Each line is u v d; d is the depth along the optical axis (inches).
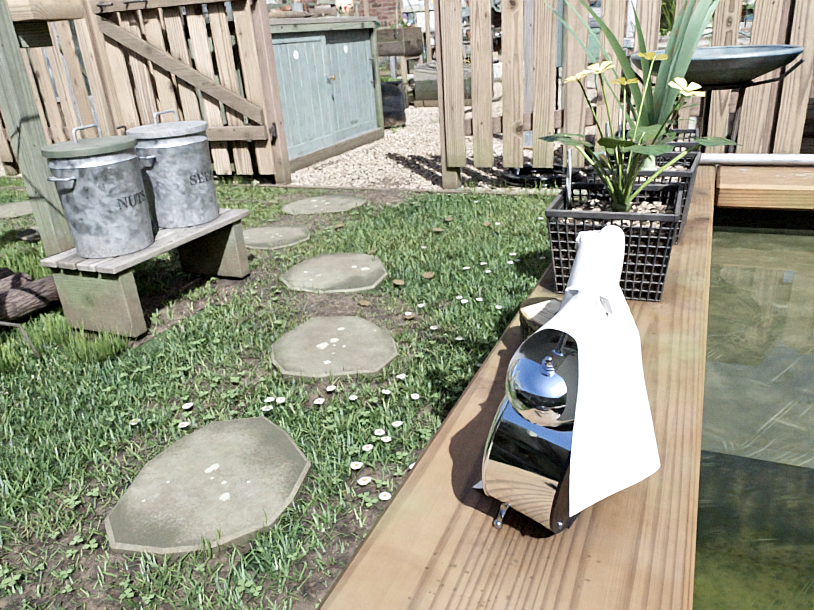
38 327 76.84
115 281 69.80
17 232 121.34
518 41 111.65
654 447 15.53
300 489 46.41
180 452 50.84
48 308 83.02
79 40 150.11
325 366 62.48
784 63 50.23
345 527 42.53
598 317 13.83
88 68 152.29
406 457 49.53
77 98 157.33
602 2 104.22
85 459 52.73
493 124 119.79
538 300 24.79
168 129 76.46
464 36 475.43
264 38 131.88
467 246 95.40
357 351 64.98
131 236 71.81
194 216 81.17
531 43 156.24
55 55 154.80
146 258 71.99
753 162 51.48
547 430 14.03
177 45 135.21
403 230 107.21
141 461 51.33
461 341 67.91
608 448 14.15
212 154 143.11
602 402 13.88
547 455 13.96
